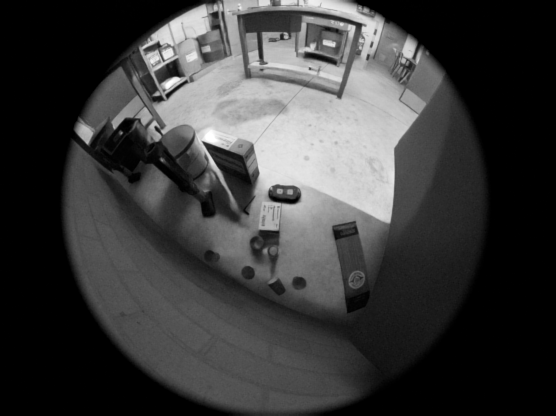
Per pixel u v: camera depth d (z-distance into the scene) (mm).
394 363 68
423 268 139
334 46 1301
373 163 850
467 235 71
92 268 89
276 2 1160
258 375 118
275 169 826
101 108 626
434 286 100
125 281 148
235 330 231
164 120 1089
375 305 205
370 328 174
